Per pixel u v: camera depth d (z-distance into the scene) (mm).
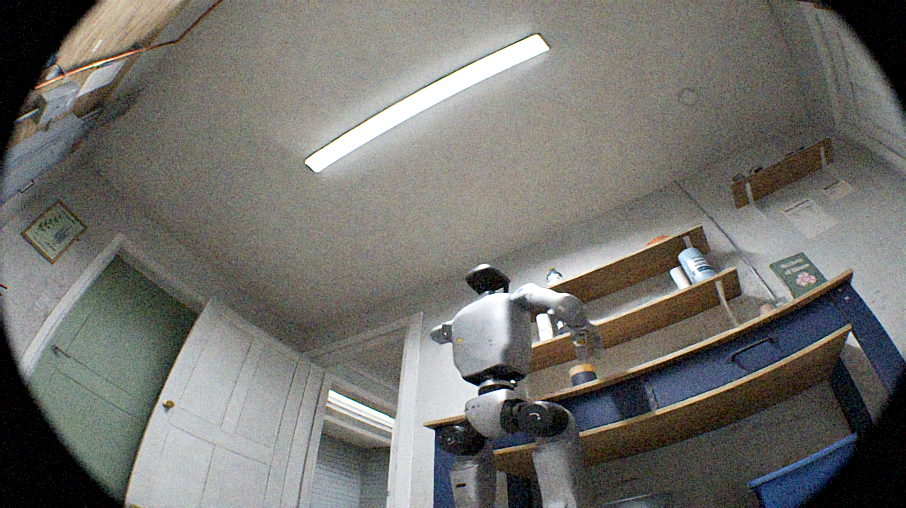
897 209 1168
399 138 2190
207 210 2494
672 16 1618
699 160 2258
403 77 1935
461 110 2077
